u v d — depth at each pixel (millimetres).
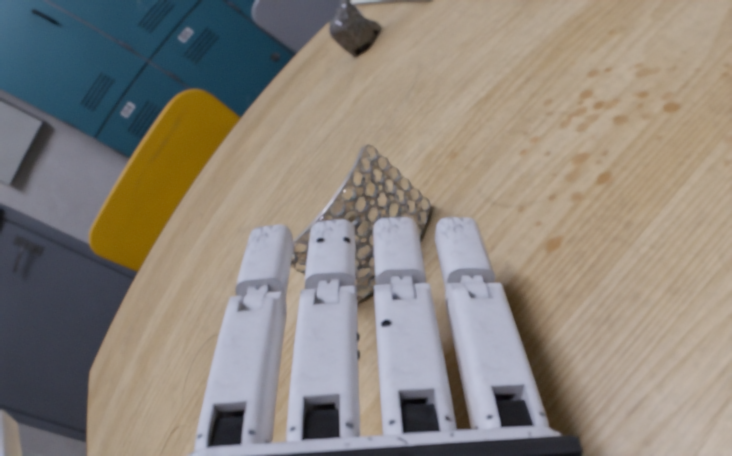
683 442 114
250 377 95
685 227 125
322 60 375
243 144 419
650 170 136
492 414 95
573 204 151
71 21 649
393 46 285
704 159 124
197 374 296
